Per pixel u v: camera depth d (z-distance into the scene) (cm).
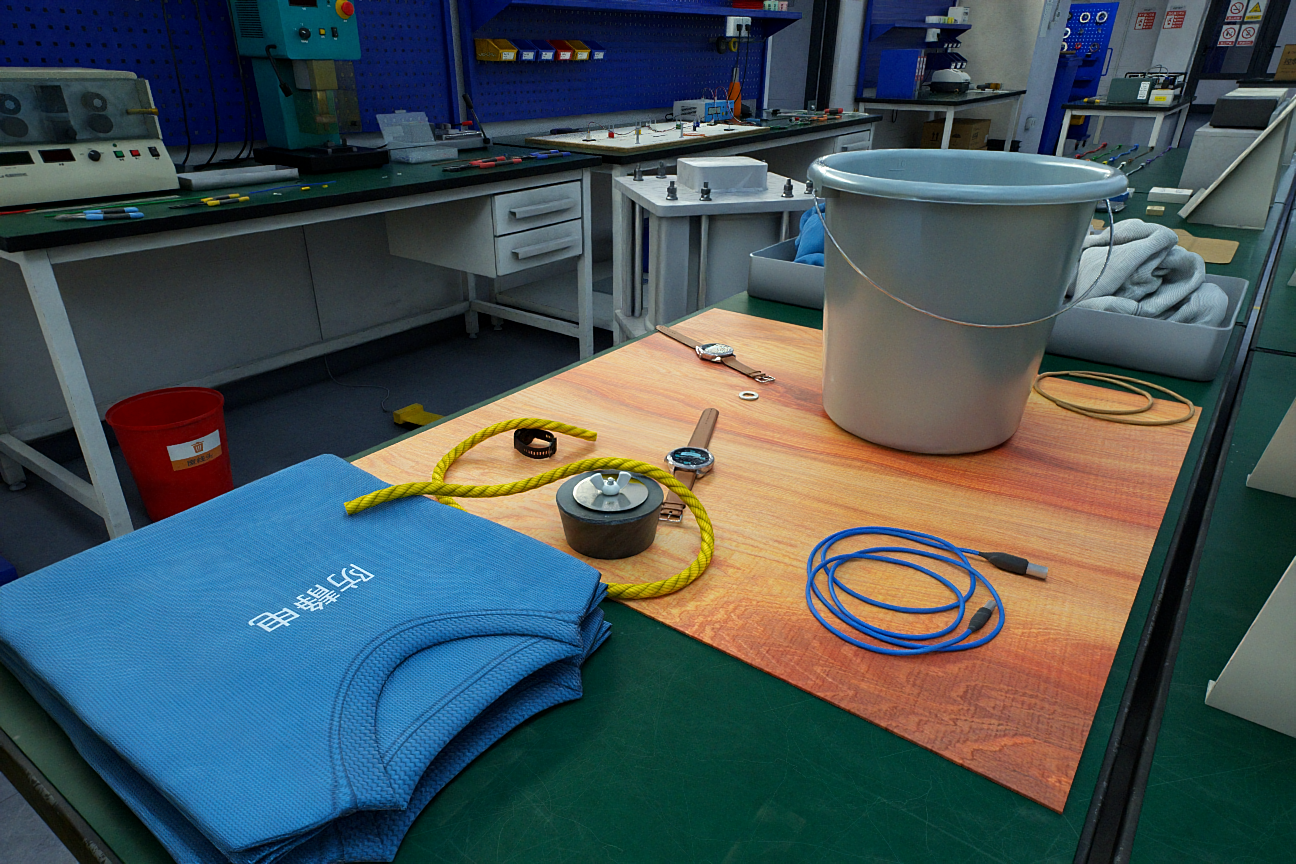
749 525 71.6
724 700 52.8
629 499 67.0
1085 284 114.6
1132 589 63.8
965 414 80.7
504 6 305.7
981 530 71.2
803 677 54.4
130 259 249.7
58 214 180.3
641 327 215.7
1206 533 72.1
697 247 191.8
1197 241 175.5
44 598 55.4
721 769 47.8
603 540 65.3
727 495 76.3
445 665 51.5
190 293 266.0
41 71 188.6
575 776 47.3
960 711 51.9
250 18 234.6
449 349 344.8
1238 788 47.4
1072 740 50.0
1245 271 153.6
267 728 46.0
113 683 48.1
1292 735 51.0
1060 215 71.9
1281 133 180.9
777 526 71.5
